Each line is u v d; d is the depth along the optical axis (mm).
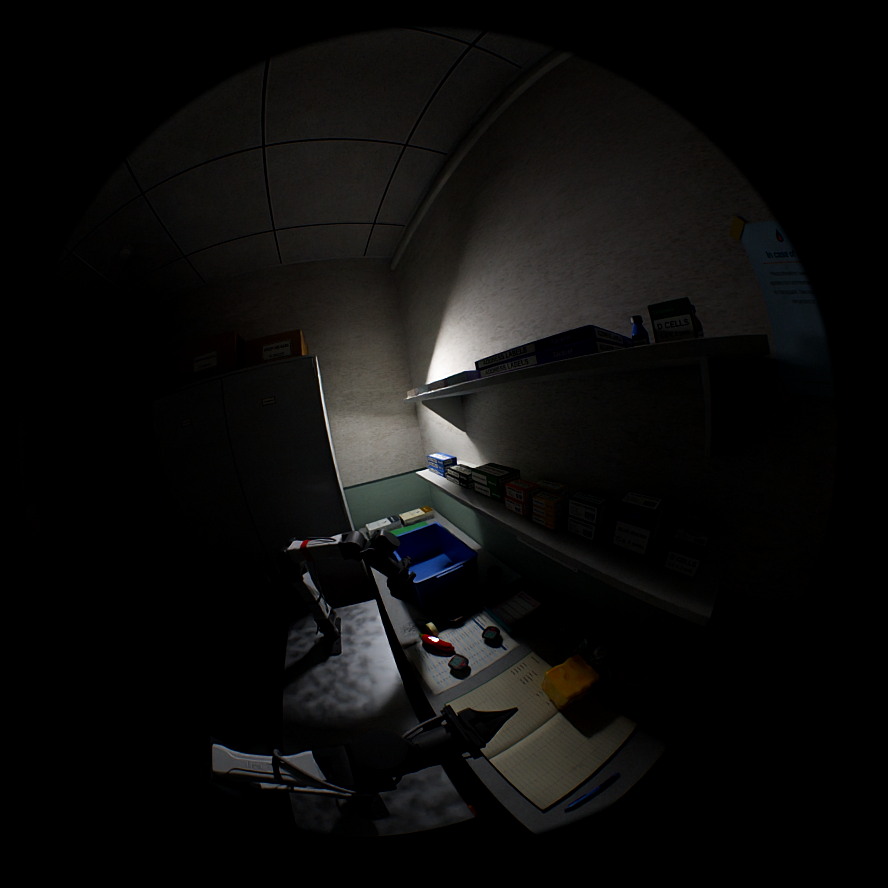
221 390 729
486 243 633
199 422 693
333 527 954
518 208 455
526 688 338
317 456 915
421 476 1027
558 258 432
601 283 361
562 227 375
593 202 265
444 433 1284
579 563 322
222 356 795
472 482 779
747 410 136
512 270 584
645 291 275
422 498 1675
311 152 389
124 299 445
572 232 360
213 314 1003
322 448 922
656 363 208
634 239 238
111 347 545
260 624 795
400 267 1348
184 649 685
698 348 121
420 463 1651
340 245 1161
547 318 537
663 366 264
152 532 816
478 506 636
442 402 1016
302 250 1085
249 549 798
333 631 652
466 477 776
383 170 612
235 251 809
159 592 793
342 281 1336
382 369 1502
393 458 1573
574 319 463
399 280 1413
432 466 1048
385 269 1441
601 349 263
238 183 373
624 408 403
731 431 175
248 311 1111
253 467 808
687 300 140
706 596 112
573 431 552
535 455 702
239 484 783
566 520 460
